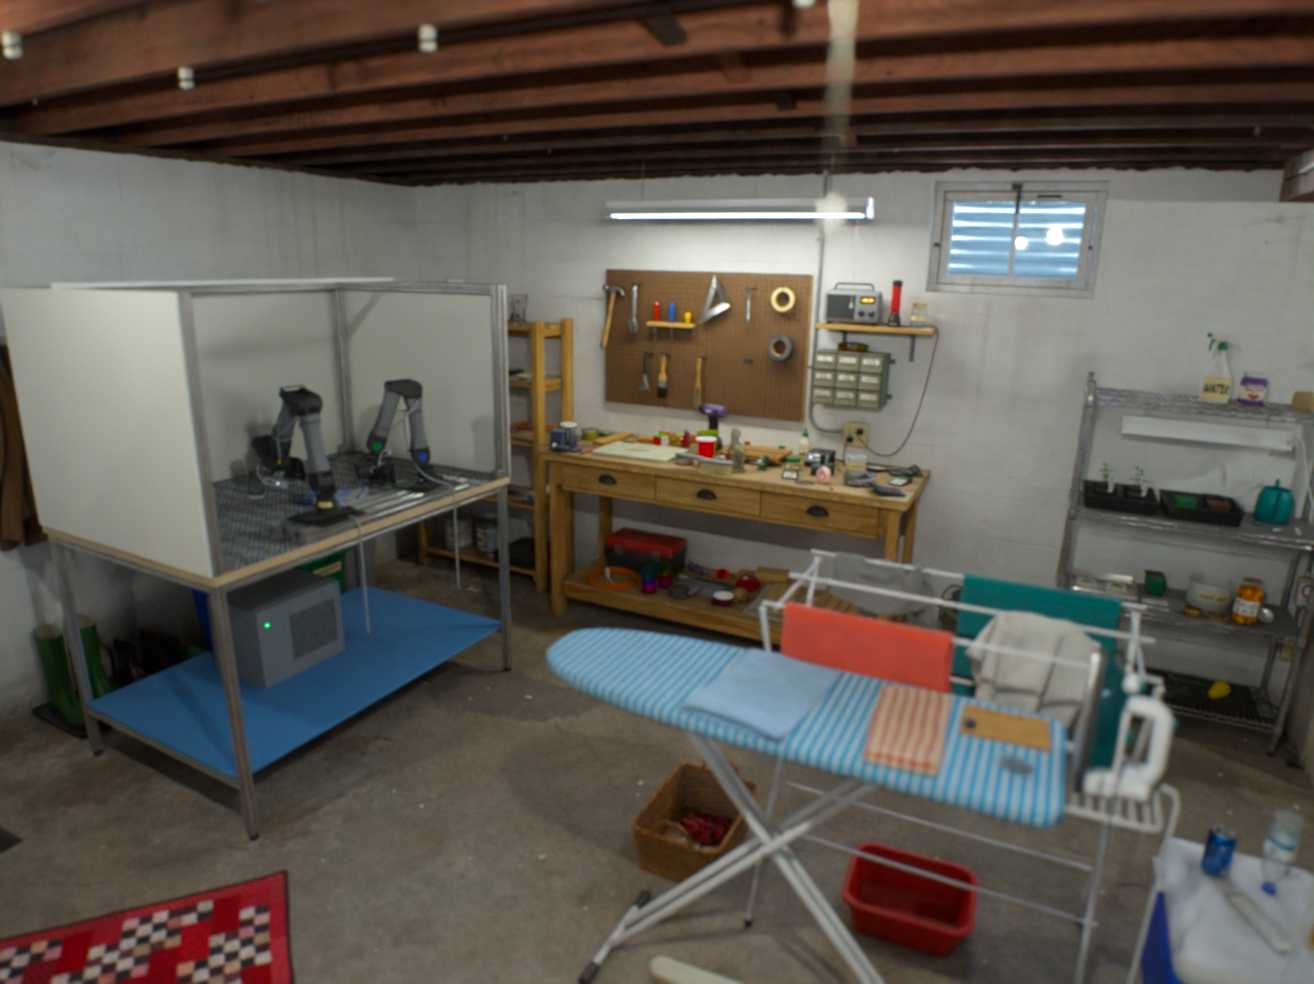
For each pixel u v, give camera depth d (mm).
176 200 3496
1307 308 3035
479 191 4587
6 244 2925
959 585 3895
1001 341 3565
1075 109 2501
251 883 2375
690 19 1774
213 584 2303
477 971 2106
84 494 2524
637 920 2221
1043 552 3688
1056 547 3658
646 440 4267
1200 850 2043
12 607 3117
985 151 3354
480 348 3408
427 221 4795
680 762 3056
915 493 3475
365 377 3756
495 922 2273
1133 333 3327
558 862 2518
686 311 4170
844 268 3794
